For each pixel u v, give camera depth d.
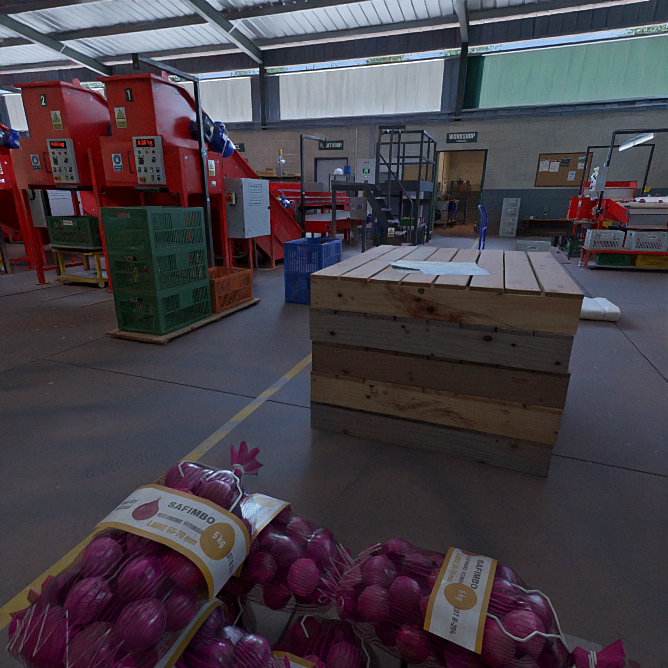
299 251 4.515
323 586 0.819
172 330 3.215
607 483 1.649
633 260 6.344
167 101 4.083
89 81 15.233
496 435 1.699
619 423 2.083
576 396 2.355
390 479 1.648
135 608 0.565
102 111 4.663
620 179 10.749
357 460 1.763
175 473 0.790
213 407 2.188
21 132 17.096
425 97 11.815
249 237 4.970
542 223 11.408
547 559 1.302
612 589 1.211
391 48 11.774
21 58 15.019
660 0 9.738
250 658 0.644
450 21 10.751
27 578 1.228
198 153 4.165
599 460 1.790
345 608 0.776
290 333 3.364
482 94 11.296
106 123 4.723
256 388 2.405
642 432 2.008
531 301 1.519
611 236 6.189
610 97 10.422
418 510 1.490
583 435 1.973
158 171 3.988
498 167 11.572
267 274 5.830
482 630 0.667
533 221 11.466
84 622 0.564
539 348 1.544
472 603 0.706
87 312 3.889
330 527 1.409
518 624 0.681
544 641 0.683
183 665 0.622
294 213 7.760
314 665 0.666
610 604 1.167
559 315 1.500
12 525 1.418
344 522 1.431
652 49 9.937
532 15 10.571
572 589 1.207
